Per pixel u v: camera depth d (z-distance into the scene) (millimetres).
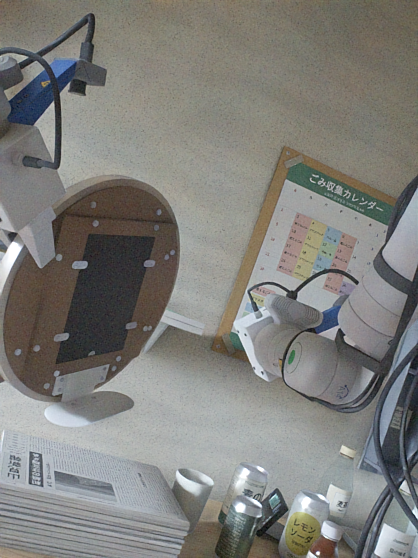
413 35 1205
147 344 1055
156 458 1090
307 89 1139
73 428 1039
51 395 593
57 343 560
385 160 1202
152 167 1055
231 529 846
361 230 1184
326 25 1144
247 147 1108
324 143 1157
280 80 1121
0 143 406
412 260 502
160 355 1080
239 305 1114
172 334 1085
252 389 1141
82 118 1013
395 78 1198
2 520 675
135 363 1067
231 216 1107
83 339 591
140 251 613
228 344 1110
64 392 604
